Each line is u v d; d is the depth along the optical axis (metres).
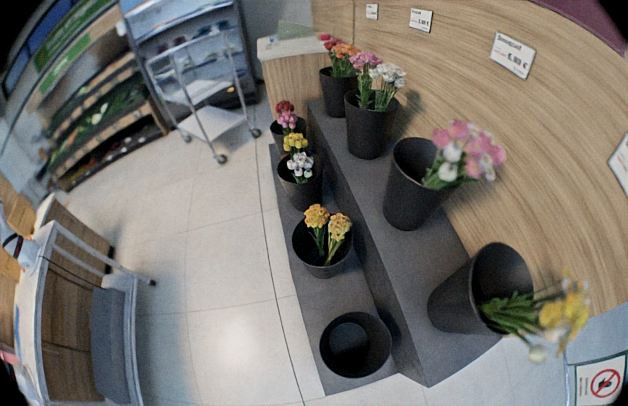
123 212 1.437
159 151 1.930
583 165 0.157
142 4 0.678
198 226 1.315
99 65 1.153
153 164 1.797
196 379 0.744
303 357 0.858
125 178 1.733
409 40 0.548
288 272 1.123
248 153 1.719
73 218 0.732
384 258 0.634
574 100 0.128
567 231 0.222
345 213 0.991
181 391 0.680
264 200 1.414
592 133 0.112
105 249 1.064
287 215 1.098
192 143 1.918
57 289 0.454
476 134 0.306
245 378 0.782
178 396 0.655
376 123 0.702
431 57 0.497
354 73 0.973
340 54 0.738
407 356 0.531
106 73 1.268
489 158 0.302
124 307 0.754
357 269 0.917
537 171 0.291
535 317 0.186
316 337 0.754
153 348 0.811
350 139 0.843
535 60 0.176
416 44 0.527
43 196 1.864
